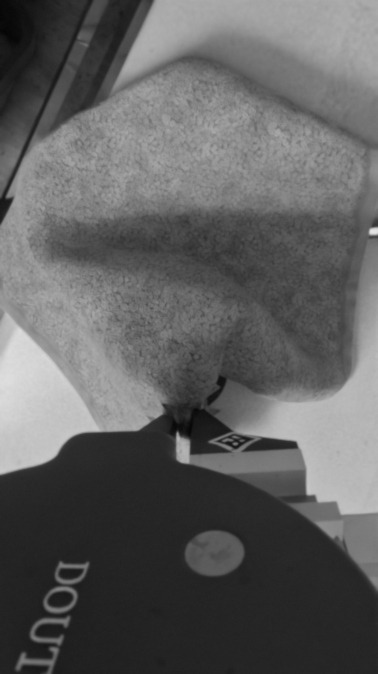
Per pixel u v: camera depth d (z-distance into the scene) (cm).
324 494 34.3
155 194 26.4
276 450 18.1
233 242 27.6
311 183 24.9
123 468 6.9
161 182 26.0
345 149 23.8
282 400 25.9
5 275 30.6
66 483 6.7
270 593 5.0
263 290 29.1
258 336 22.3
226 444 19.0
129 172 25.7
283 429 32.9
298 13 25.2
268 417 32.7
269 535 5.7
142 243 27.3
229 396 32.4
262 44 25.8
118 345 23.1
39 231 25.3
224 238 27.7
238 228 27.1
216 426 21.2
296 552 5.4
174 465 6.9
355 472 33.6
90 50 59.8
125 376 23.6
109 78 105.0
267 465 17.4
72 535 5.9
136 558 5.5
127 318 22.8
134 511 6.2
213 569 5.4
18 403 33.5
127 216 26.9
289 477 17.2
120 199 26.5
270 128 23.7
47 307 29.9
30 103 60.5
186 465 6.9
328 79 26.1
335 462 33.4
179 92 23.4
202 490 6.4
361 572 5.2
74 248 25.5
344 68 25.9
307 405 32.2
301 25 25.4
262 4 25.2
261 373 23.2
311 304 29.6
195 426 21.4
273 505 6.1
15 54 46.9
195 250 28.3
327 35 25.5
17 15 48.2
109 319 23.2
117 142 24.8
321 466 33.6
